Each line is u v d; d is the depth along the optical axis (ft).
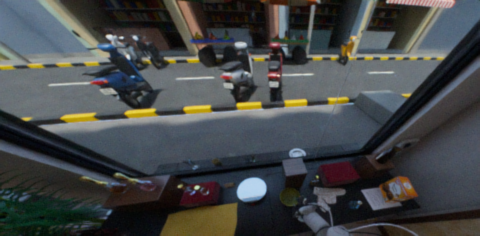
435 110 2.249
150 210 2.454
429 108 2.190
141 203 2.095
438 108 2.214
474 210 1.848
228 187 2.822
